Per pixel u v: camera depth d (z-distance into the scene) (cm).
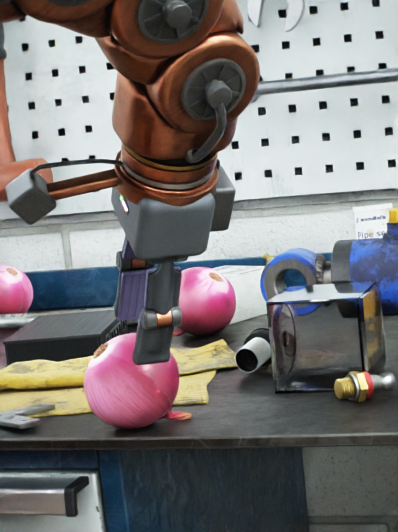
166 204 82.7
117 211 87.8
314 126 152.4
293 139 155.8
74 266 167.9
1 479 101.4
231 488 124.5
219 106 76.6
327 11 149.8
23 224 169.3
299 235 157.5
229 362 117.9
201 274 132.5
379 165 150.6
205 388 108.6
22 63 163.4
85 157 162.6
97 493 99.8
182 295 131.4
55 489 97.4
